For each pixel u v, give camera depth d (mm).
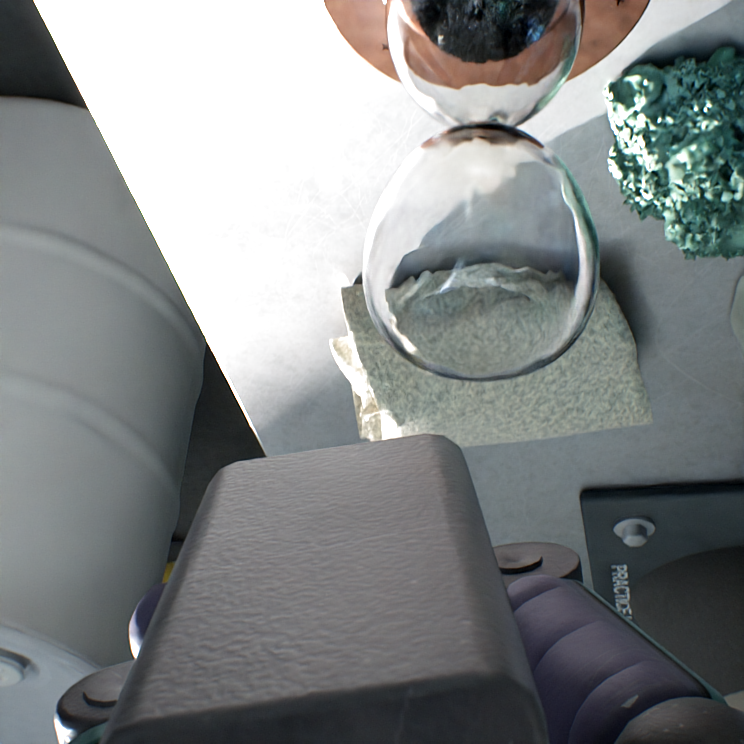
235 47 407
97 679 118
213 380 2099
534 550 117
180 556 56
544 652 98
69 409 1348
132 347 1453
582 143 431
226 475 66
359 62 409
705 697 87
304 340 531
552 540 656
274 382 557
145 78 420
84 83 424
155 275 1531
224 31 402
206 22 400
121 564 1345
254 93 422
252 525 56
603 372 487
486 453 593
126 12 399
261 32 402
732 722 81
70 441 1333
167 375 1502
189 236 482
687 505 604
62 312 1405
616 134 424
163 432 1470
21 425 1308
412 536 51
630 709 86
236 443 2252
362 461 64
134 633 124
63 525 1289
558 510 631
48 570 1263
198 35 404
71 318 1408
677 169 404
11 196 1473
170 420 1493
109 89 425
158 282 1532
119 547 1345
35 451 1302
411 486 58
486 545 52
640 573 662
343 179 452
